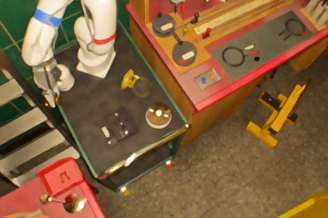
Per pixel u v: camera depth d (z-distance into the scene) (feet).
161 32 3.848
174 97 4.468
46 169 3.316
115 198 5.896
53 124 4.458
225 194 6.041
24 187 3.378
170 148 5.634
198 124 5.020
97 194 5.903
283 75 7.151
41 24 2.544
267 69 3.963
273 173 6.249
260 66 3.969
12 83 3.654
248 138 6.510
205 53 3.930
